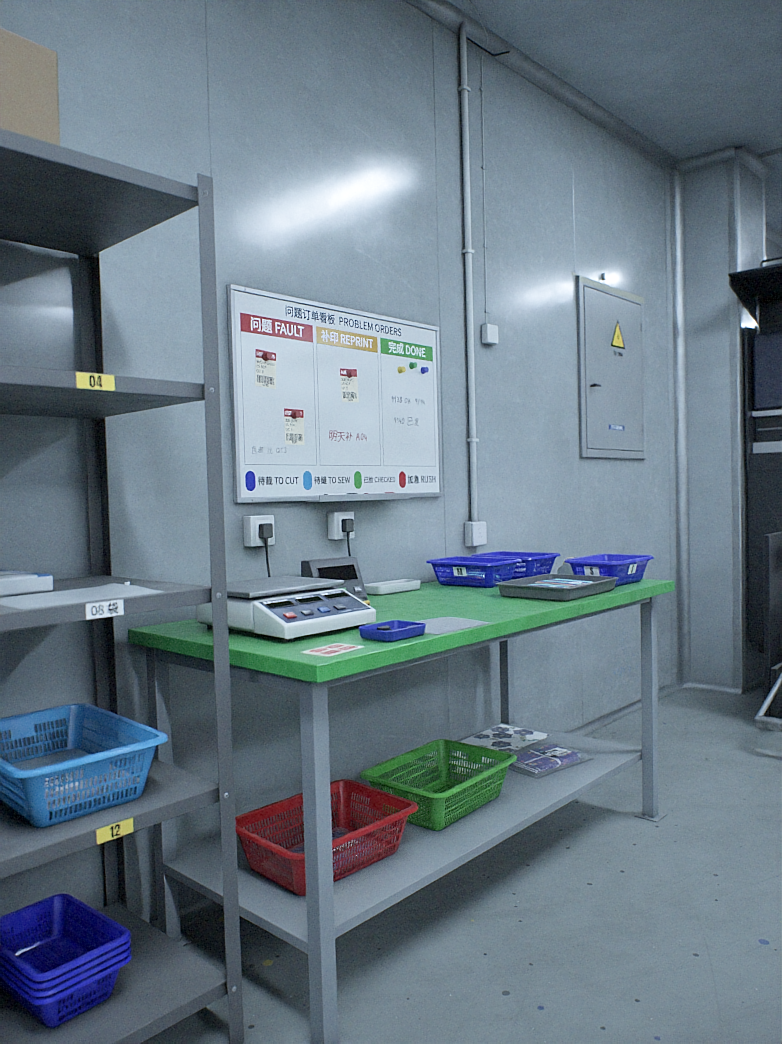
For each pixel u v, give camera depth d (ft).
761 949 6.207
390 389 8.732
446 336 9.509
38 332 5.959
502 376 10.360
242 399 7.282
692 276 14.100
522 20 9.647
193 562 6.970
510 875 7.560
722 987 5.750
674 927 6.568
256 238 7.439
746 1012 5.462
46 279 5.998
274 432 7.558
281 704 7.706
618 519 12.736
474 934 6.562
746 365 13.642
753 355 13.695
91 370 6.193
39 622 4.340
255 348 7.385
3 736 5.476
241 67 7.291
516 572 9.151
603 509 12.370
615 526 12.663
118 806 4.917
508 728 9.830
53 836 4.492
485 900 7.108
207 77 7.031
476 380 9.950
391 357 8.739
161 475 6.733
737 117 12.345
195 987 5.191
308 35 7.881
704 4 9.382
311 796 5.124
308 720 5.107
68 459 6.139
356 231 8.396
